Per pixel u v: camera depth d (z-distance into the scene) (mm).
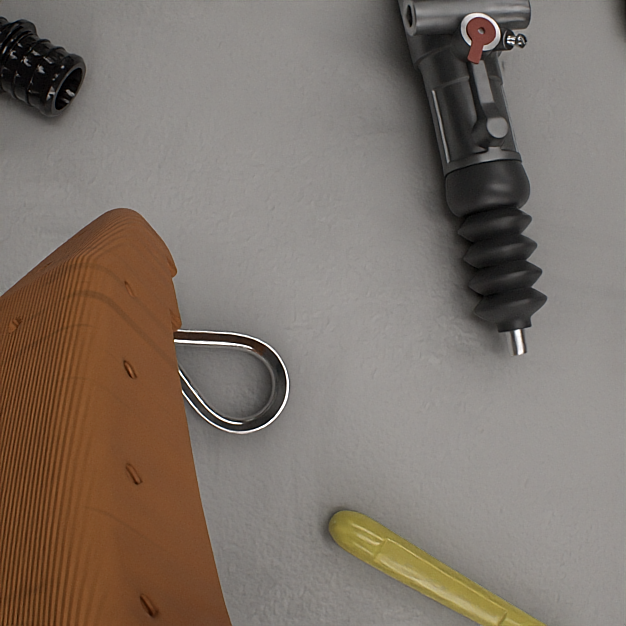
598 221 218
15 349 56
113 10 208
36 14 205
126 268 66
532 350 211
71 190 201
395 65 215
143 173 204
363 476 202
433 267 210
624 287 216
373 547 190
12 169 200
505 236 196
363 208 210
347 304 207
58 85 185
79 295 58
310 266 206
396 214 211
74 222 201
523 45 189
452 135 198
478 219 196
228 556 196
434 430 206
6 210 199
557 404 210
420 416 206
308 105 211
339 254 208
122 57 207
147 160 205
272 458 200
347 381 204
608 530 208
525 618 196
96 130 204
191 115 207
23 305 60
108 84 205
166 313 69
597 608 206
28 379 52
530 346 211
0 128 201
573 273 215
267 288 205
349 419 203
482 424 207
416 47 200
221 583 195
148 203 203
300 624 196
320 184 209
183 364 200
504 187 192
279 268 206
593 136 220
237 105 209
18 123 201
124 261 66
